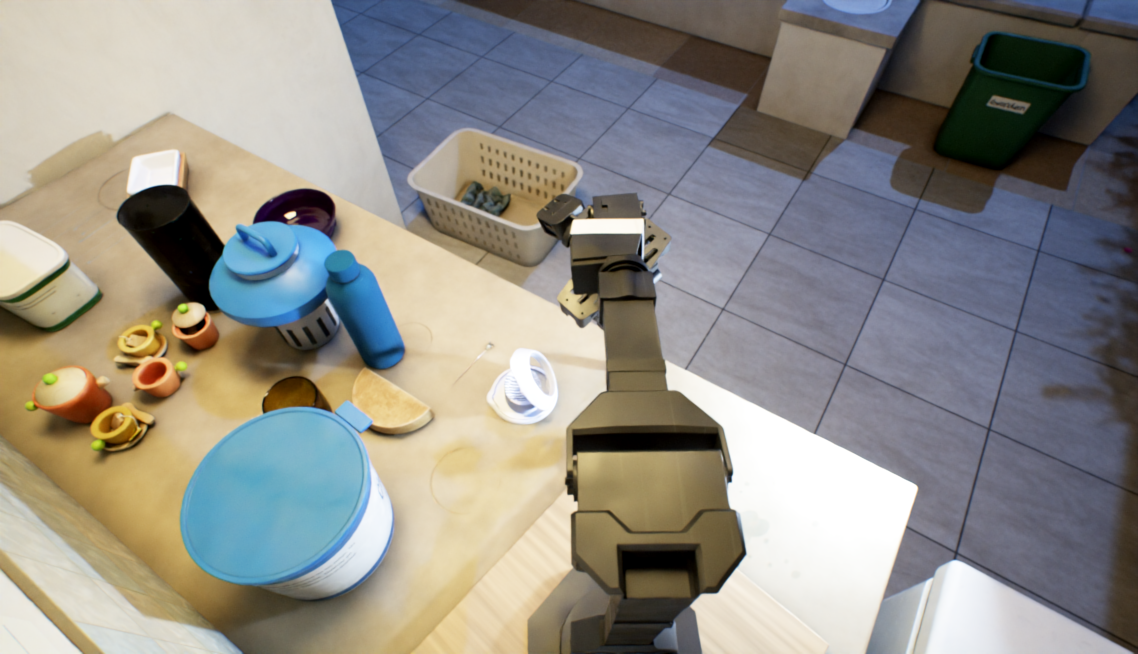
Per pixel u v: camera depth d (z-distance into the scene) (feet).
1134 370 6.370
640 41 10.430
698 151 8.645
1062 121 8.460
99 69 3.993
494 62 10.138
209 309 3.284
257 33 4.768
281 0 4.815
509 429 2.862
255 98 4.995
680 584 1.071
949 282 7.123
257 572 1.966
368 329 2.779
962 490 5.645
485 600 2.372
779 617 2.314
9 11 3.520
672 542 1.053
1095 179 8.095
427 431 2.865
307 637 2.351
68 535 2.133
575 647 1.788
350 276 2.548
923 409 6.149
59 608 1.516
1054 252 7.360
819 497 2.636
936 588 2.646
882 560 2.475
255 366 3.103
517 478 2.717
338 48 5.463
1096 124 8.284
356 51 10.436
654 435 1.227
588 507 1.105
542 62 10.106
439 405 2.946
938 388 6.288
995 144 7.986
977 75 7.507
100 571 2.007
